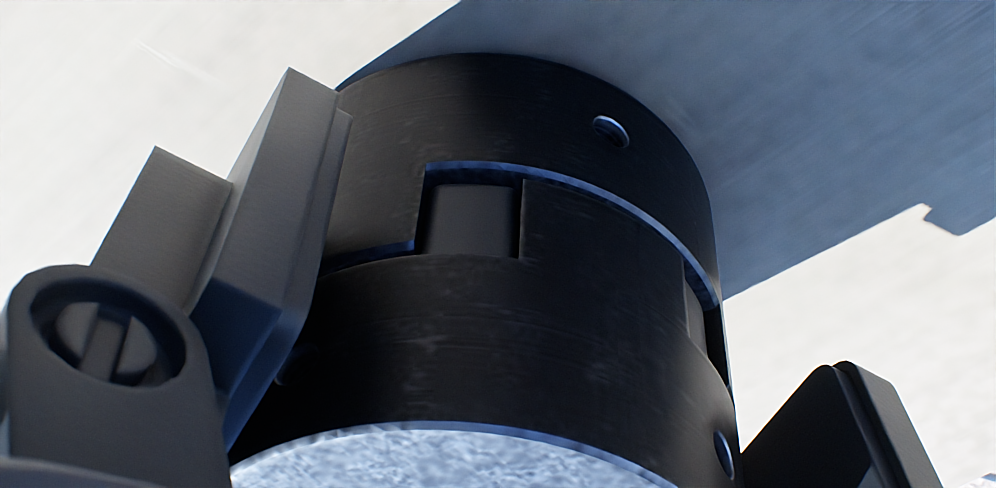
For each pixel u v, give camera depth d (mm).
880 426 120
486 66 134
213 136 148
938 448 179
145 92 144
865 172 147
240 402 86
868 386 126
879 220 152
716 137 145
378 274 110
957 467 181
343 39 138
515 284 109
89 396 69
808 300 161
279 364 84
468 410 97
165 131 147
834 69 138
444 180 122
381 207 118
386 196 119
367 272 111
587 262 114
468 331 104
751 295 161
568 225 116
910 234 153
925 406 173
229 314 81
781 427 132
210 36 139
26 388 67
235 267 82
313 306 111
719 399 116
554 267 111
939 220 152
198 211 100
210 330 81
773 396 173
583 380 102
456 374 100
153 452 68
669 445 103
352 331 106
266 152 97
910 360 167
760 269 158
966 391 171
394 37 138
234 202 93
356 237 116
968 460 180
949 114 142
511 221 118
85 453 65
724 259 157
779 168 148
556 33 137
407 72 135
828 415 125
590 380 103
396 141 126
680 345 114
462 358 101
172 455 69
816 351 167
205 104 145
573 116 130
